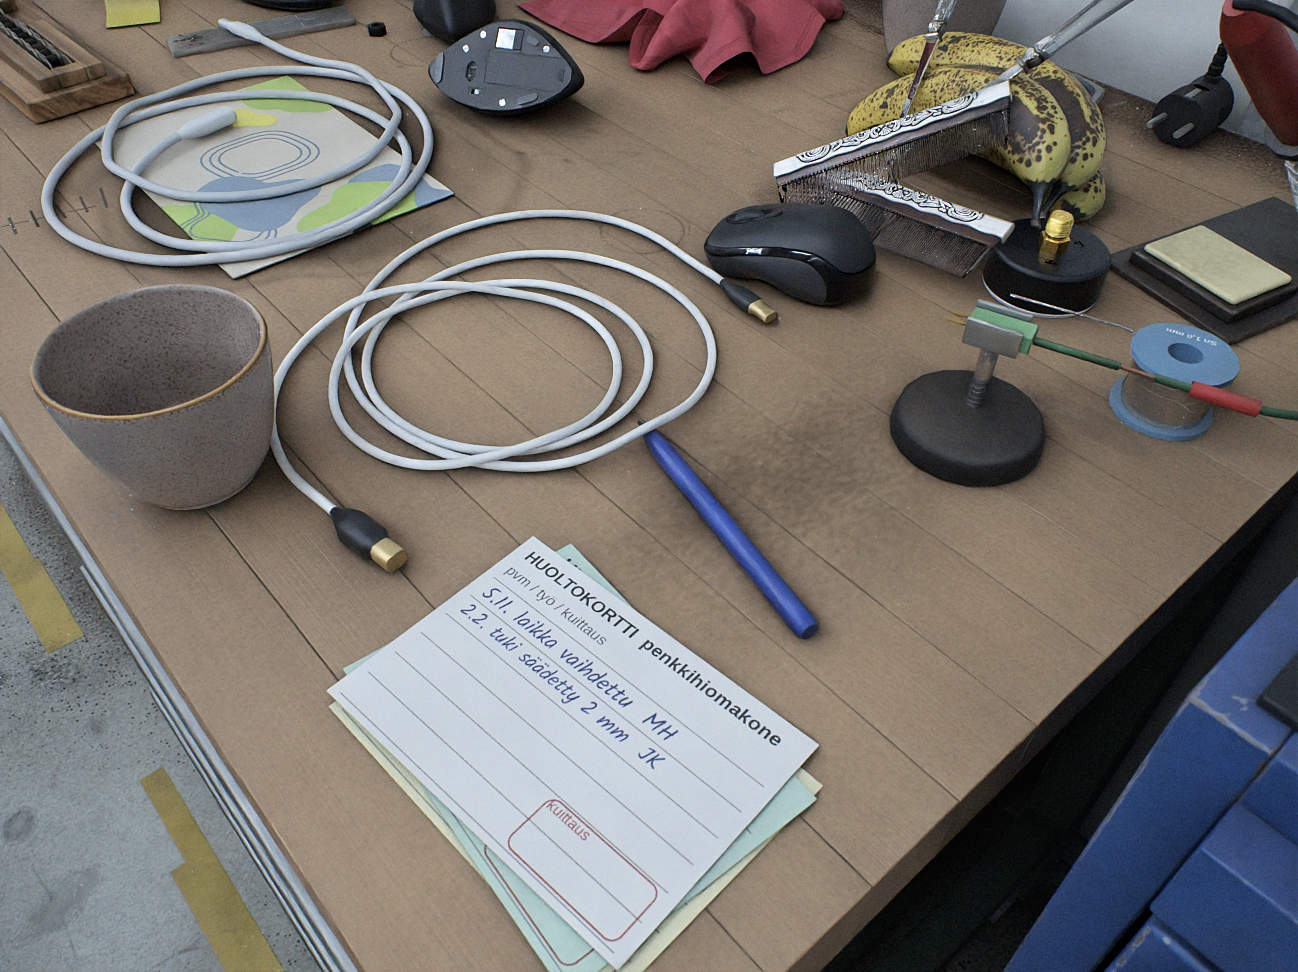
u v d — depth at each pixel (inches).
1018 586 16.91
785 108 29.04
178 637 15.99
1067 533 17.76
